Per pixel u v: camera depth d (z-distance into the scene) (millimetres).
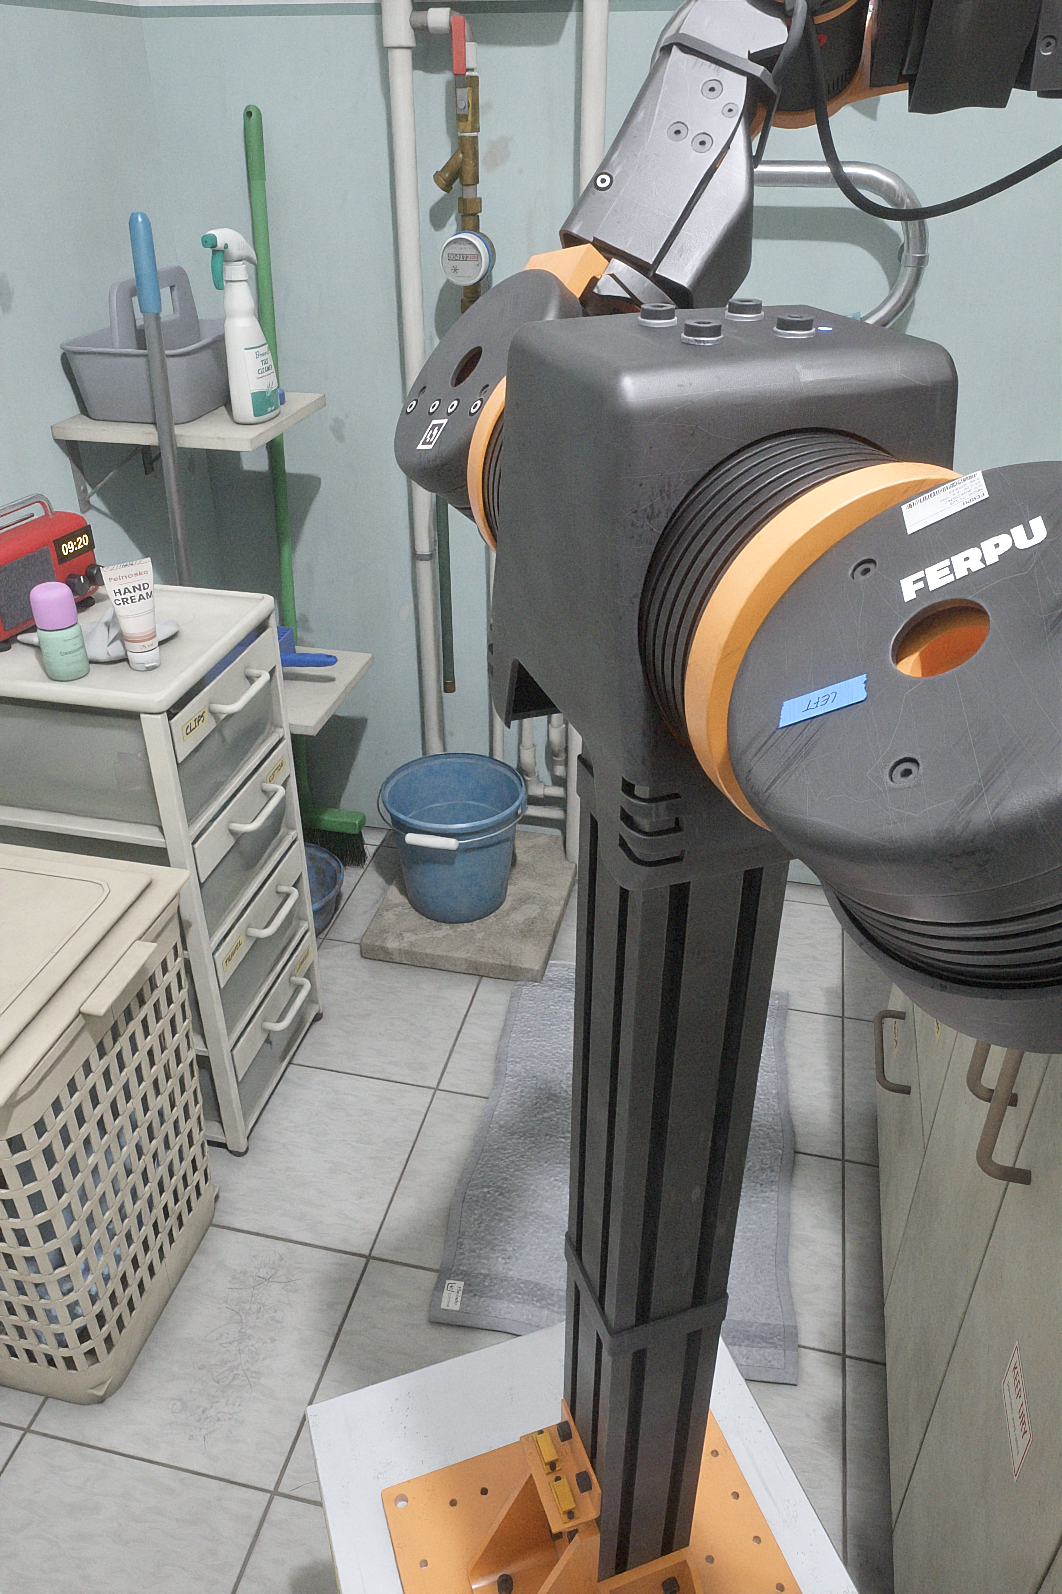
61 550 1409
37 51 1473
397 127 1615
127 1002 1212
